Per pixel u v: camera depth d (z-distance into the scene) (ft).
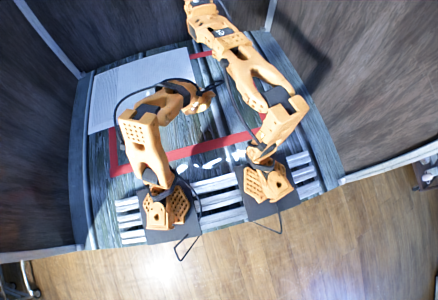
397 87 0.750
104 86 1.827
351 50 1.029
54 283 2.696
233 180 1.378
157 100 0.879
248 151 1.109
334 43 1.171
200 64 1.905
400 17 0.526
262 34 2.120
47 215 1.022
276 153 1.556
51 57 1.315
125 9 1.381
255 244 3.367
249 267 3.196
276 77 0.714
